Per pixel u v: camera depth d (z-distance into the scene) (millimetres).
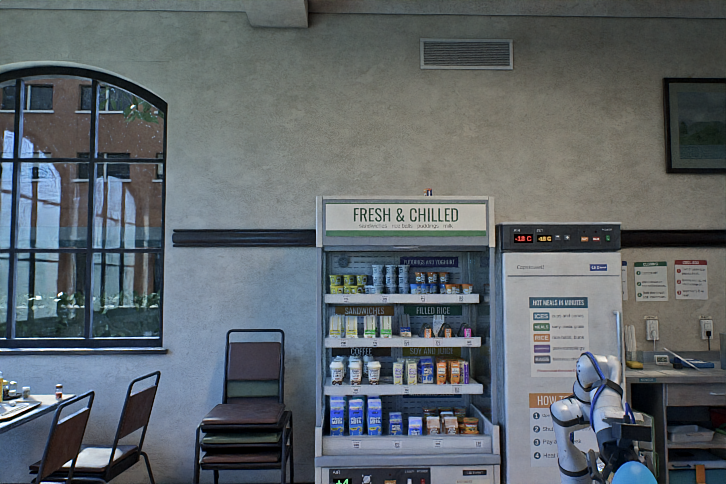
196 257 3615
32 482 2809
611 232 2998
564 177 3731
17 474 3491
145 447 3527
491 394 2956
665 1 3780
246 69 3705
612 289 2972
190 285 3602
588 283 2970
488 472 2894
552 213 3712
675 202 3745
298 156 3680
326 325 3462
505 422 2924
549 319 2950
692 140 3764
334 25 3745
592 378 1427
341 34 3742
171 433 3538
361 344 3133
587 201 3725
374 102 3720
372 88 3726
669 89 3782
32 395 3304
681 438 3112
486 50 3765
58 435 2341
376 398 3232
